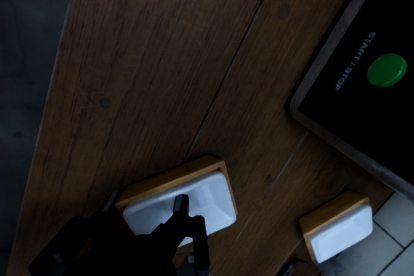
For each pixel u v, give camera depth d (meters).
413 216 0.456
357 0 0.242
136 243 0.208
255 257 0.461
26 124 1.066
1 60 0.931
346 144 0.218
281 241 0.461
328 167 0.395
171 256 0.225
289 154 0.353
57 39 0.952
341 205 0.417
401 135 0.177
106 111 0.244
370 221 0.424
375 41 0.212
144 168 0.290
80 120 0.241
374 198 0.488
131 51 0.225
